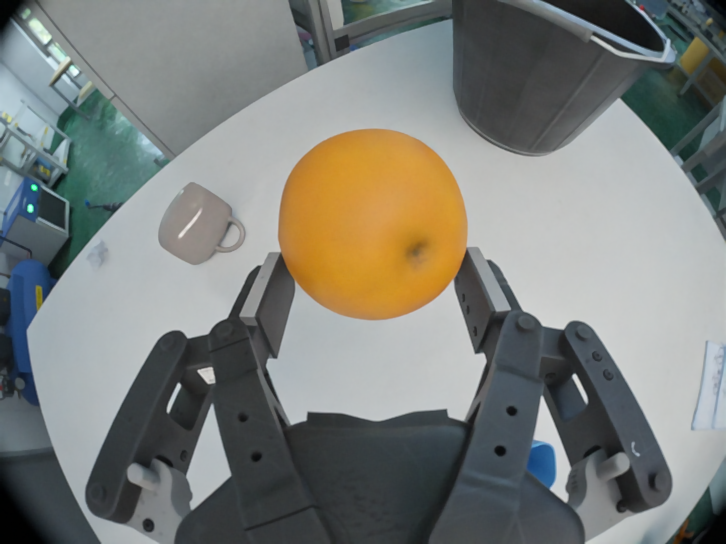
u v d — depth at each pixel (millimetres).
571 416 63
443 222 79
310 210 74
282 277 102
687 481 191
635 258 340
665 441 239
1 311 653
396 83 468
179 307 373
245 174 431
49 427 309
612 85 203
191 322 365
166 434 52
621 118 426
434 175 78
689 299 304
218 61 450
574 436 55
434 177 77
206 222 330
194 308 371
